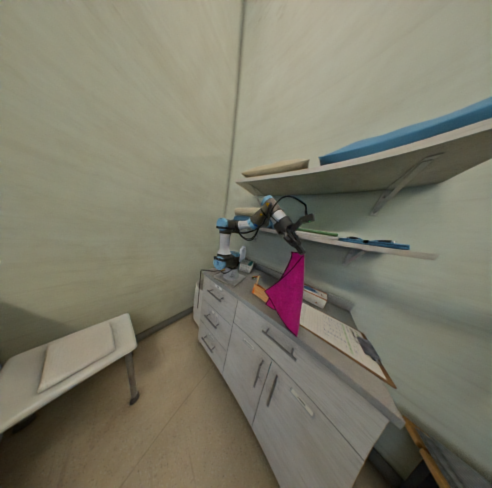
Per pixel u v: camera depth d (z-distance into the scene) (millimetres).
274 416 607
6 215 561
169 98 781
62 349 632
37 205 586
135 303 962
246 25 1007
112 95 645
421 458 708
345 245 500
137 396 798
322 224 785
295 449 554
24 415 503
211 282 852
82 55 593
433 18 573
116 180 698
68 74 578
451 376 604
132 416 757
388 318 664
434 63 564
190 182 985
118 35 643
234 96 1087
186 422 752
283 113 878
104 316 855
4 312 633
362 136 656
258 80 976
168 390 845
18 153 546
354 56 676
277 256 1018
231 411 807
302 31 800
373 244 500
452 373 601
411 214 586
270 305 503
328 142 735
